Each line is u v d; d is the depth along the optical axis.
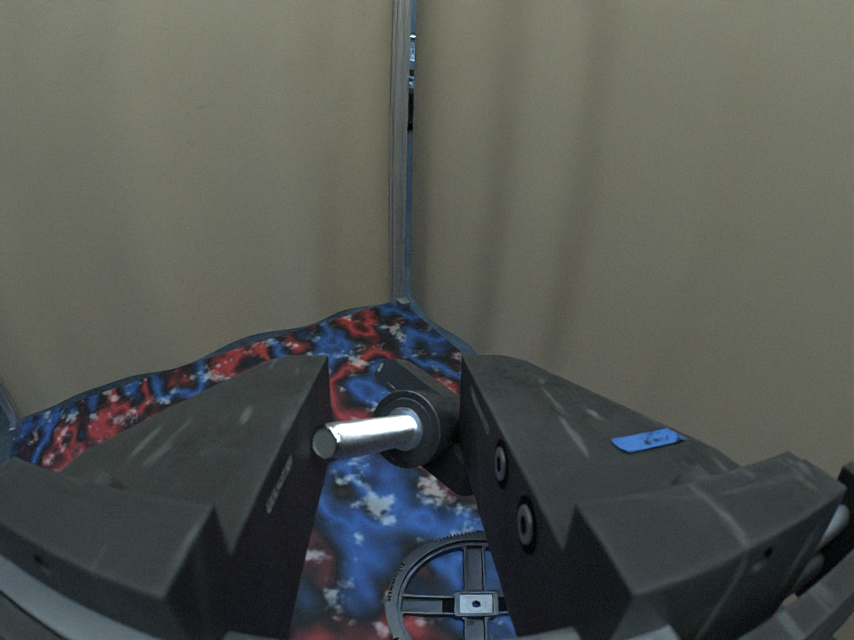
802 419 0.230
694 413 0.332
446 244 0.606
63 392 0.448
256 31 0.407
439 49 0.481
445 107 0.512
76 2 0.224
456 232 0.583
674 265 0.322
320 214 0.602
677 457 0.052
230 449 0.054
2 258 0.310
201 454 0.051
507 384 0.085
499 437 0.065
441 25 0.460
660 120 0.281
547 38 0.343
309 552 0.339
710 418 0.315
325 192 0.592
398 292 0.717
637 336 0.373
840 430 0.193
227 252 0.553
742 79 0.207
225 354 0.591
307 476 0.072
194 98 0.417
